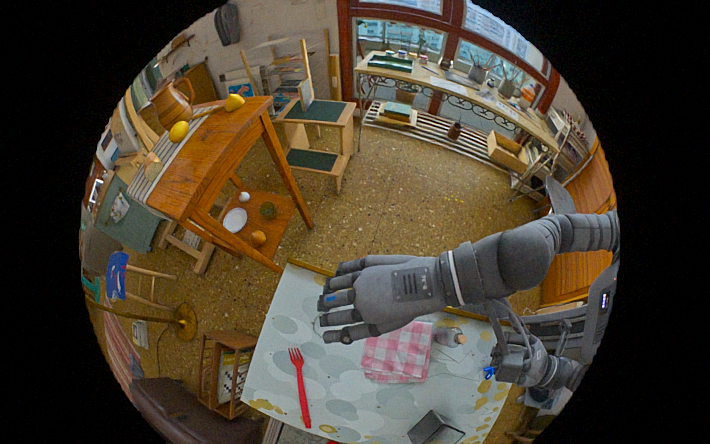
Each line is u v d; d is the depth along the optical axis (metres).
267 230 0.875
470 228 1.196
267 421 0.811
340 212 1.251
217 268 1.142
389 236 1.189
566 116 0.499
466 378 0.333
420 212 1.240
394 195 1.286
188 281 1.111
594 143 0.328
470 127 1.282
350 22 0.755
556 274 0.882
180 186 0.332
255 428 0.653
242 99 0.416
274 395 0.334
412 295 0.185
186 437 0.289
